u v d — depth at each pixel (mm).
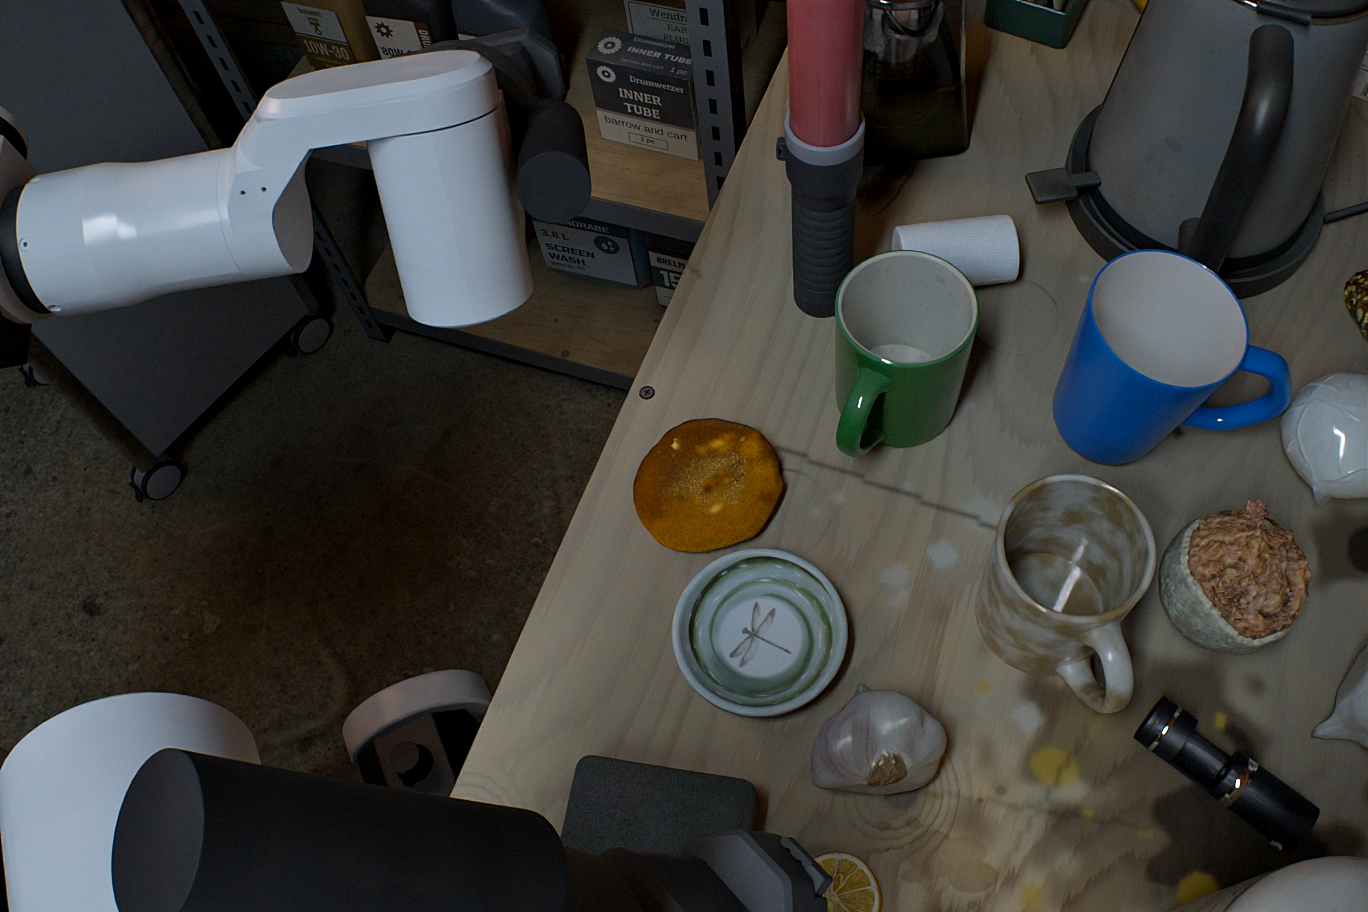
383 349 1853
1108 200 712
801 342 717
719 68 1055
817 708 604
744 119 1153
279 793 199
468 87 480
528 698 618
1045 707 593
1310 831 548
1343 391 607
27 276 492
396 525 1693
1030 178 716
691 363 716
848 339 602
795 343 717
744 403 699
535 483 1709
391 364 1837
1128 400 580
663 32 1358
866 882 556
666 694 614
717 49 1034
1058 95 805
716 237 763
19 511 1758
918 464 669
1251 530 553
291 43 1912
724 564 624
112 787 225
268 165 480
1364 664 550
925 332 681
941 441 675
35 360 1393
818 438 683
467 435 1759
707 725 604
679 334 727
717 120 1120
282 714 1560
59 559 1708
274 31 1932
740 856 354
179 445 1794
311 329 1816
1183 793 565
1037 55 827
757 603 626
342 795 213
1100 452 641
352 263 1948
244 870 186
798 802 580
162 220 491
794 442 683
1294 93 577
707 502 651
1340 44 553
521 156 515
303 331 1805
